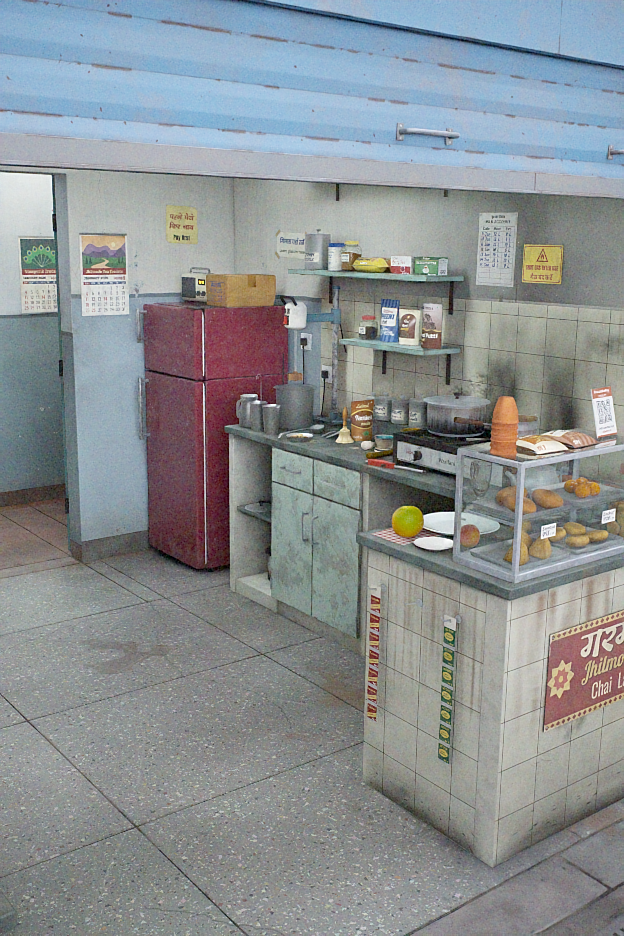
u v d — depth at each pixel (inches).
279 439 180.90
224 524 210.07
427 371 180.21
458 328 172.76
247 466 196.12
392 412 182.46
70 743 139.57
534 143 83.40
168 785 129.19
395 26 70.84
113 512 219.25
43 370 260.38
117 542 221.25
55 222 206.82
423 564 114.48
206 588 202.09
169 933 101.75
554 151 85.17
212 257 222.36
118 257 208.50
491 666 108.97
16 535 236.08
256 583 196.97
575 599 112.95
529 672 110.30
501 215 162.32
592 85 86.65
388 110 73.59
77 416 209.84
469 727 112.98
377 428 185.51
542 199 155.52
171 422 209.01
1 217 246.51
